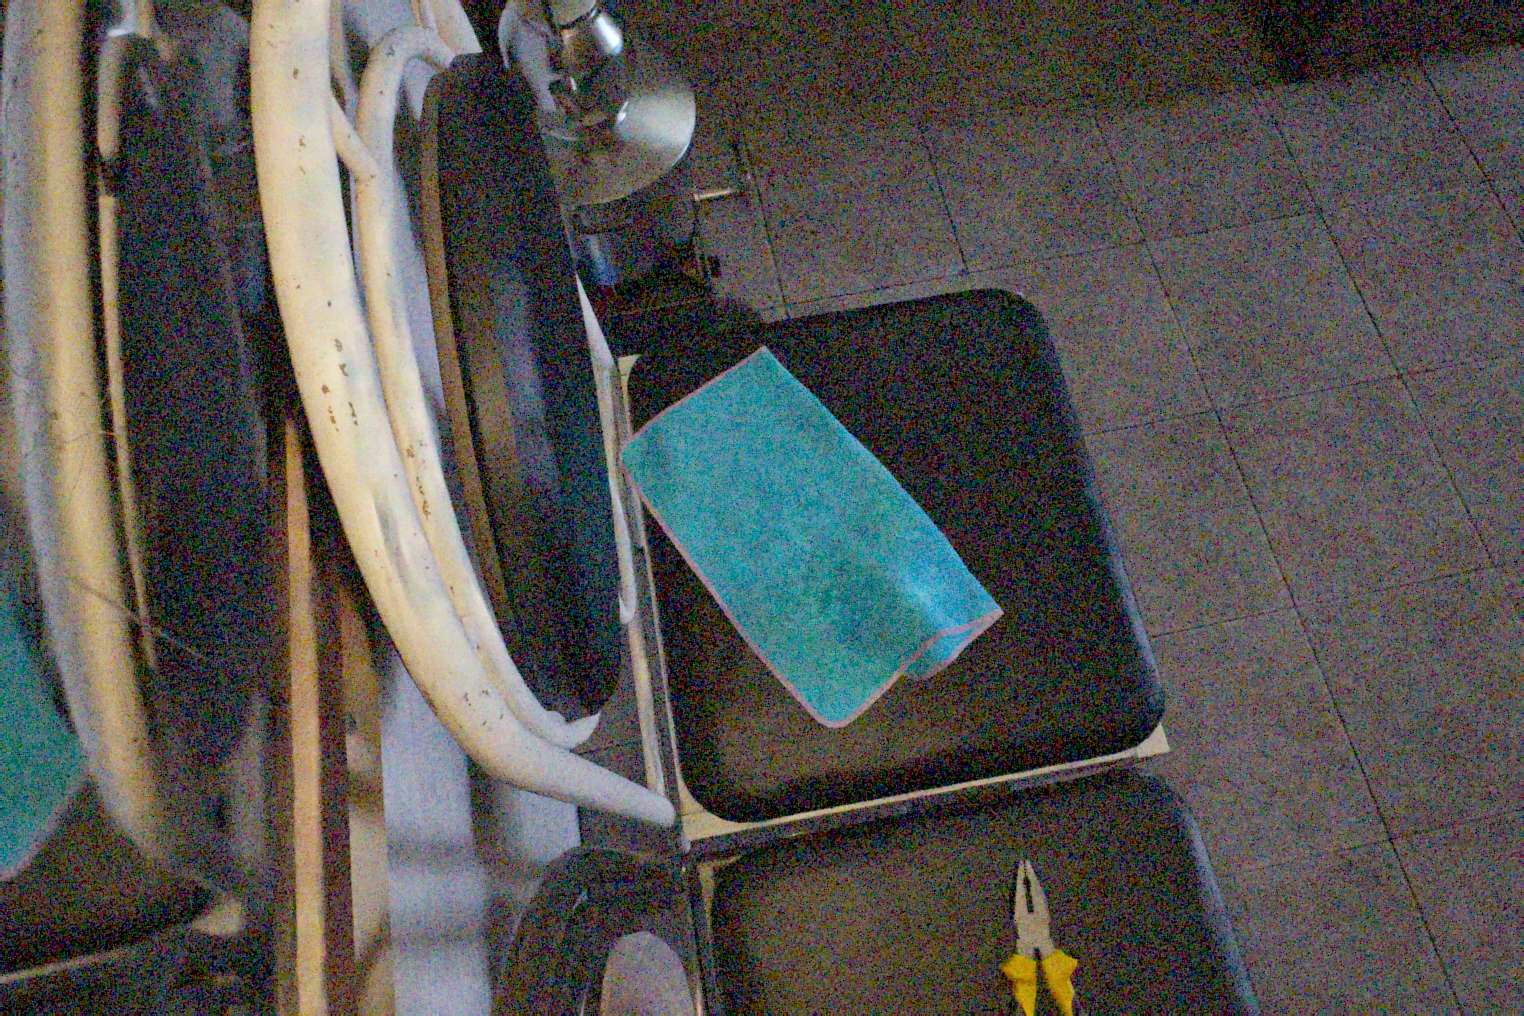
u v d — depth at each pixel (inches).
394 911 22.84
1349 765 48.17
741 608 31.04
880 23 66.07
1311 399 55.52
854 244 59.55
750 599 31.13
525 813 37.16
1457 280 58.35
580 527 16.39
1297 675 49.80
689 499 32.40
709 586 31.25
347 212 21.15
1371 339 56.93
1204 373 56.17
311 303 11.22
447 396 14.52
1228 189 60.88
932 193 60.91
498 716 14.20
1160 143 62.22
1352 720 48.96
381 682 24.79
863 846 29.00
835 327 34.92
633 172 36.32
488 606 37.52
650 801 25.49
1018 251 59.30
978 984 27.46
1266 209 60.31
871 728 29.74
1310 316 57.52
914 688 30.16
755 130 62.81
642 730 30.16
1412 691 49.47
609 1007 15.45
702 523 32.11
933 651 29.78
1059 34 65.64
